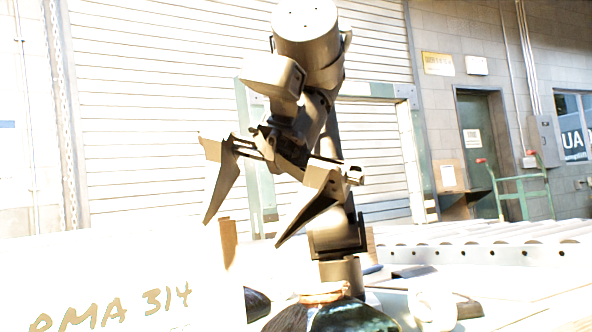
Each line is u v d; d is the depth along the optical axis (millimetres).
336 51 474
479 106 5800
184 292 457
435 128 4973
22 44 2804
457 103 5249
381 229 2246
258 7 3753
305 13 459
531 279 781
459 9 5566
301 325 490
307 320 489
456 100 5247
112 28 3041
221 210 3277
